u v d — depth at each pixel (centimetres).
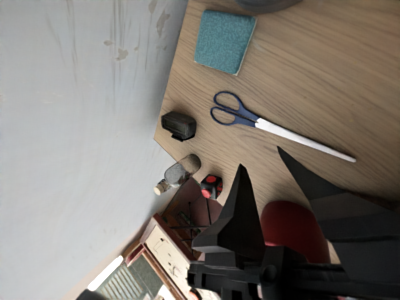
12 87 13.5
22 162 18.6
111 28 16.2
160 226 87.5
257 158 20.2
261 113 17.7
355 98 12.6
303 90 14.5
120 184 44.0
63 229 36.7
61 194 27.8
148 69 23.6
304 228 15.7
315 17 12.2
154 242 115.2
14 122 15.3
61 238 39.0
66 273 62.0
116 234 83.0
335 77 12.8
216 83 19.7
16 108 14.7
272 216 18.1
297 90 14.8
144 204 85.6
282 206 18.9
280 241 14.6
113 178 38.5
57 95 16.6
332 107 13.7
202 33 16.7
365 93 12.1
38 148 18.9
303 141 15.8
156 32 20.5
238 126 20.1
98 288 148.6
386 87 11.4
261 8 12.7
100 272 135.8
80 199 33.6
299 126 15.8
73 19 13.5
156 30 20.3
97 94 20.0
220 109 20.3
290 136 16.4
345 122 13.5
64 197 29.0
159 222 88.6
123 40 17.9
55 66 14.8
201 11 17.3
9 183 19.1
